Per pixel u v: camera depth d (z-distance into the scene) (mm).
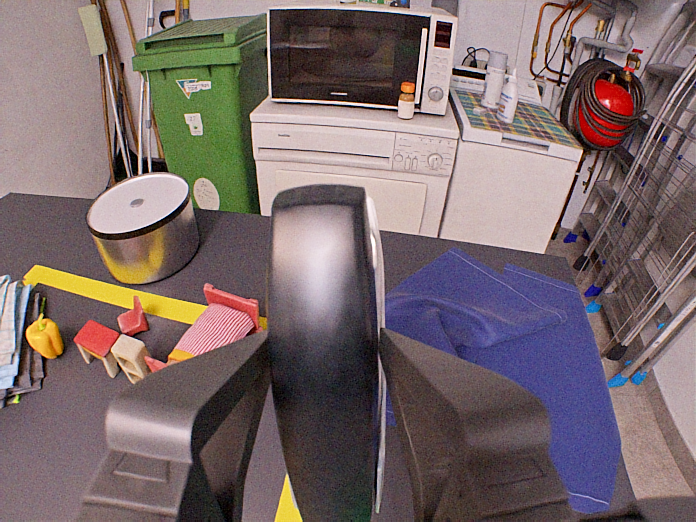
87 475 327
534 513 56
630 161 1483
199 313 521
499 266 627
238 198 1713
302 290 112
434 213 1218
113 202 554
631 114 1303
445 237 1320
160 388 75
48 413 373
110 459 61
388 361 130
